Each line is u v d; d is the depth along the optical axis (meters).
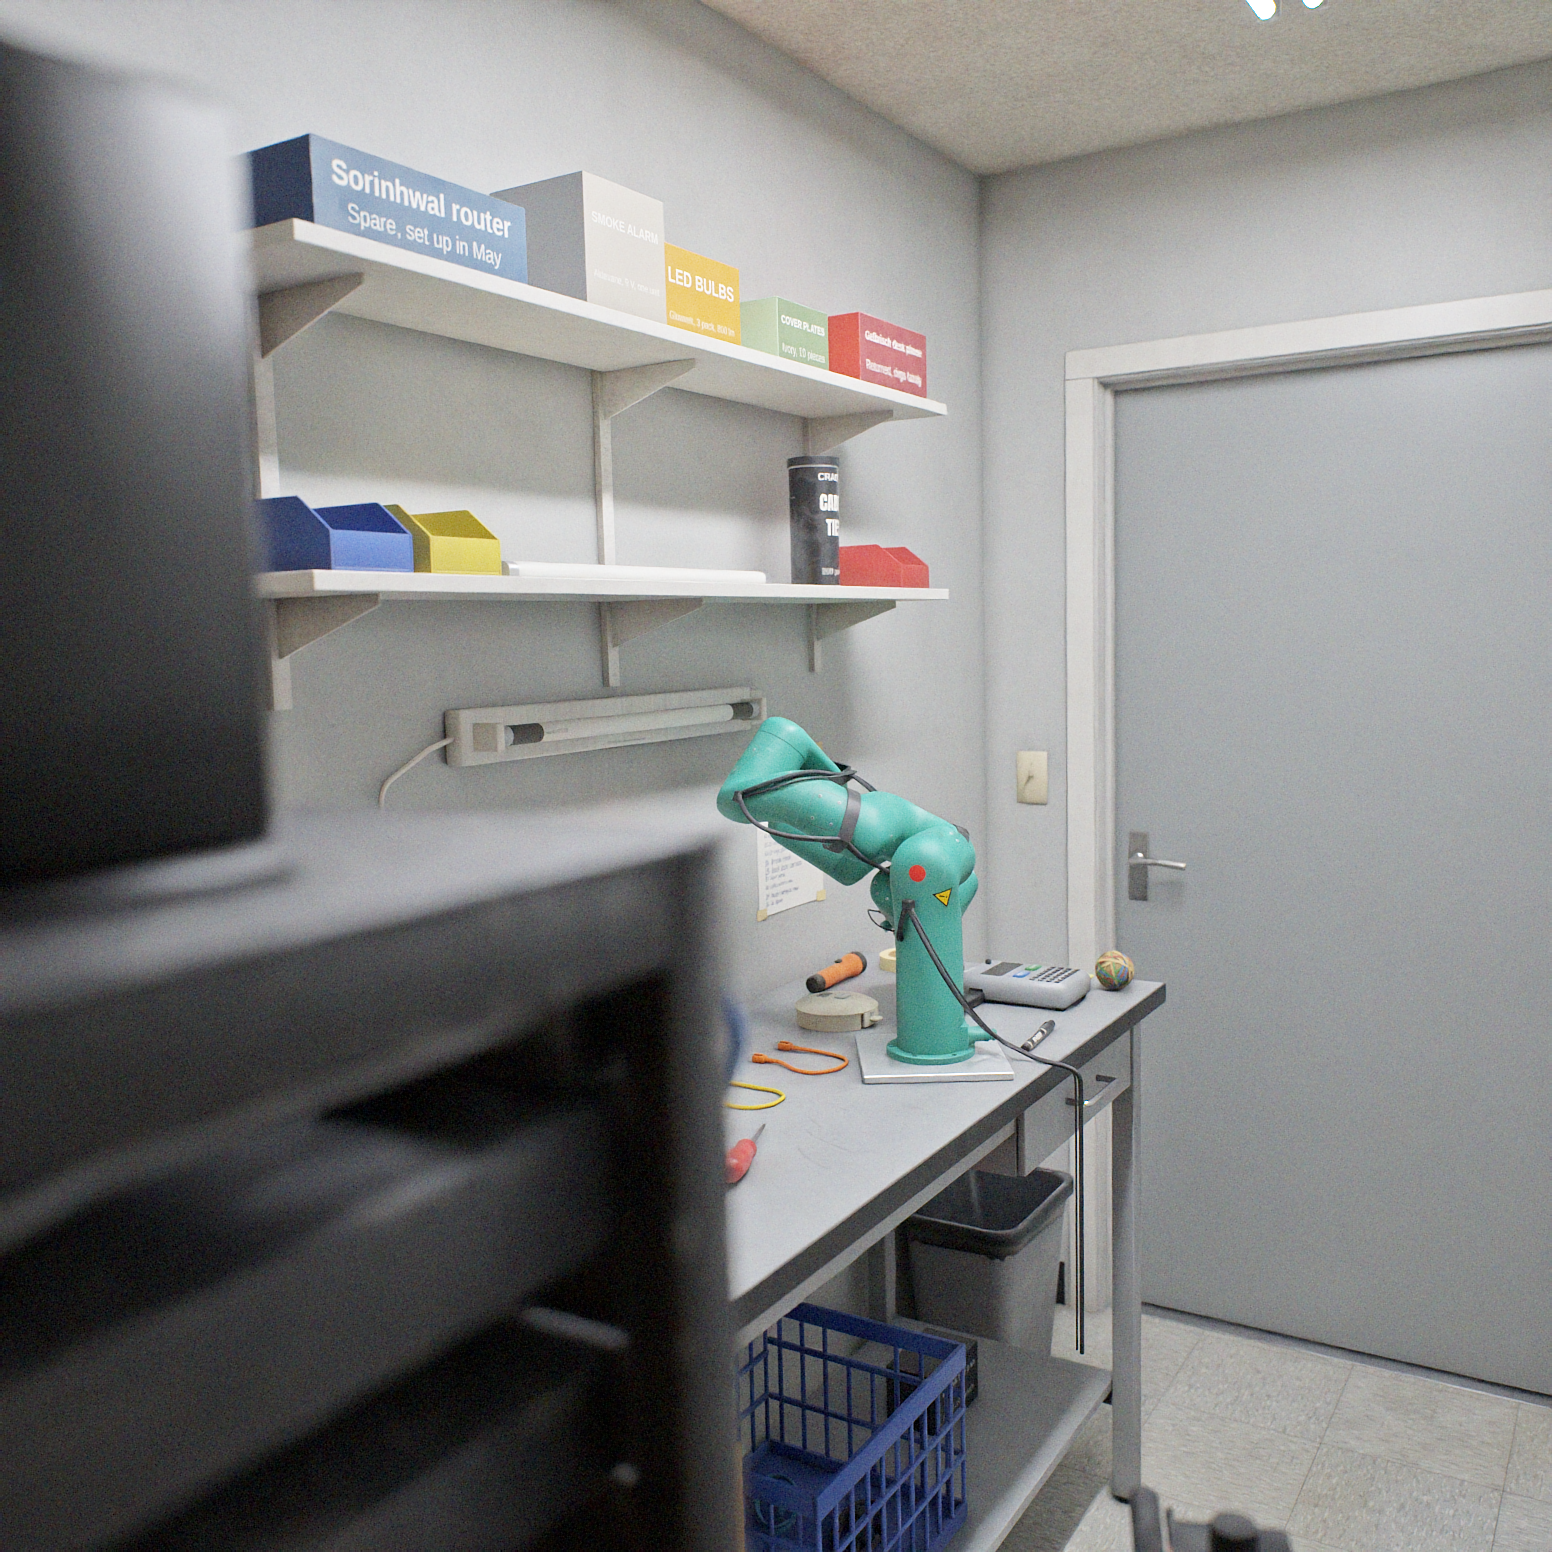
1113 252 2.953
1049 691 3.120
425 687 1.756
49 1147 0.242
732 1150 0.422
